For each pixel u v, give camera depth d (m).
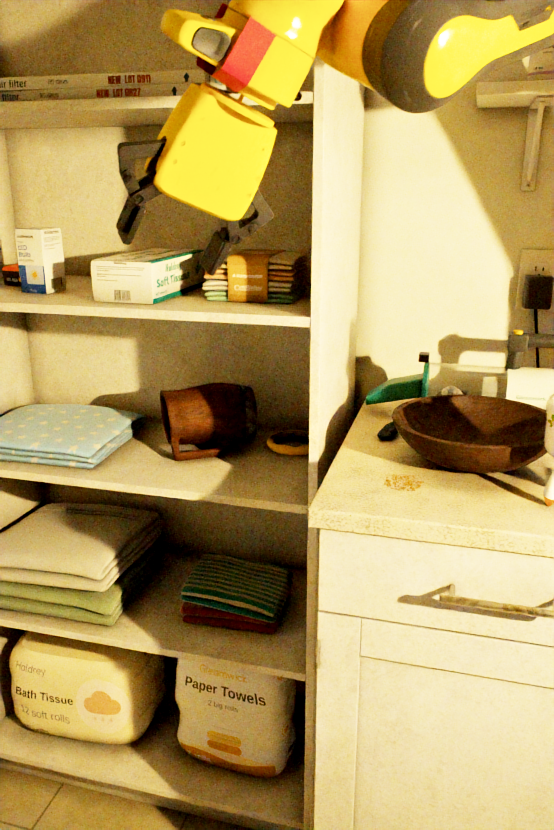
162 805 1.564
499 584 0.921
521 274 1.334
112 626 1.435
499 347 1.389
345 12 0.629
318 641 1.023
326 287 1.107
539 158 1.271
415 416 1.165
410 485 1.023
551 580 0.901
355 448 1.166
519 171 1.286
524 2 0.625
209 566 1.489
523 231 1.315
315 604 1.029
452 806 1.056
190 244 1.475
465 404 1.200
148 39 1.373
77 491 1.745
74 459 1.341
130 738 1.578
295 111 1.119
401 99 0.618
